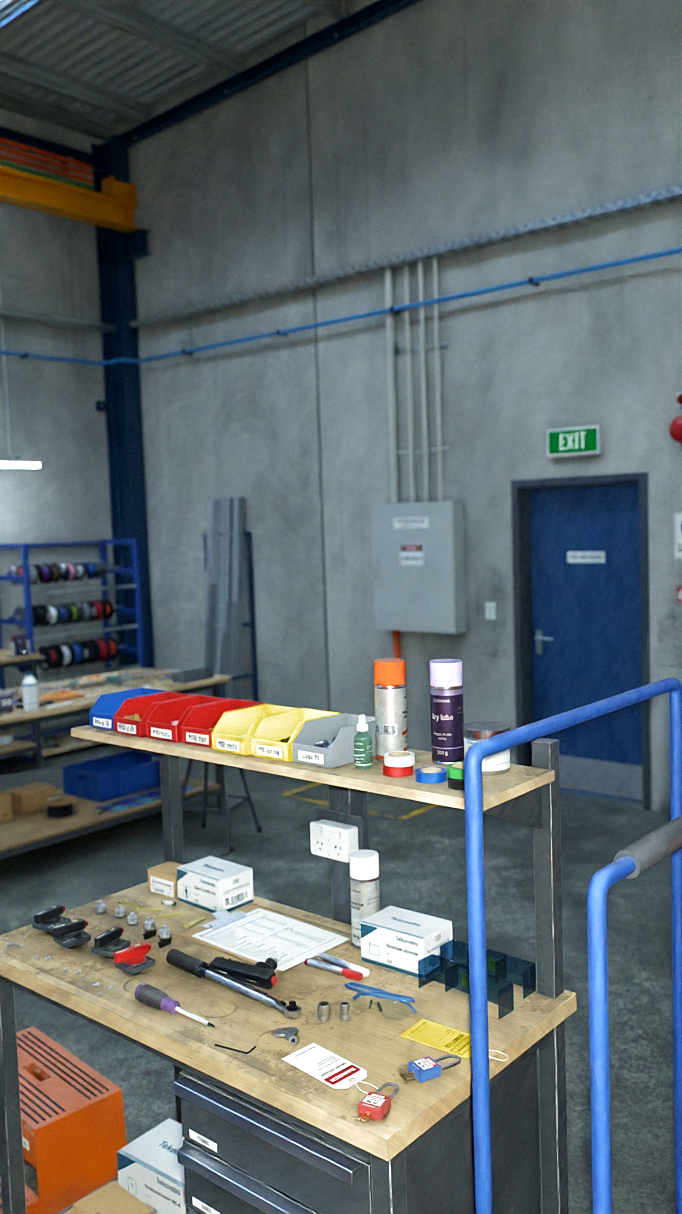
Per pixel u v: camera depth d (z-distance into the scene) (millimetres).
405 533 7171
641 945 4348
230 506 8405
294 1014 1929
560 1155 2007
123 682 6206
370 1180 1623
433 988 2038
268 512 8221
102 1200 2382
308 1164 1710
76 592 8432
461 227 6833
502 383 6727
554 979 1973
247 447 8315
